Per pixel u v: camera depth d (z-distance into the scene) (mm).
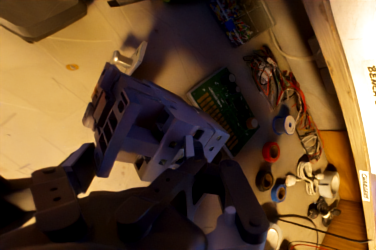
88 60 227
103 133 112
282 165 613
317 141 691
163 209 83
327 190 794
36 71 201
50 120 210
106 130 115
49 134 211
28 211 89
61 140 220
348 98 185
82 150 111
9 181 85
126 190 91
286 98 569
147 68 287
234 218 92
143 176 144
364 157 238
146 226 72
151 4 268
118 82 125
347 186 918
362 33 132
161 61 302
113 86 133
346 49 151
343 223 938
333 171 824
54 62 208
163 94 160
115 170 282
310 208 789
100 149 112
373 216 329
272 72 474
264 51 457
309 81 593
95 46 230
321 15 130
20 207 86
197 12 326
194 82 361
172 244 71
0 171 194
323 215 853
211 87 375
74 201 66
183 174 97
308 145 713
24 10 180
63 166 95
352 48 147
